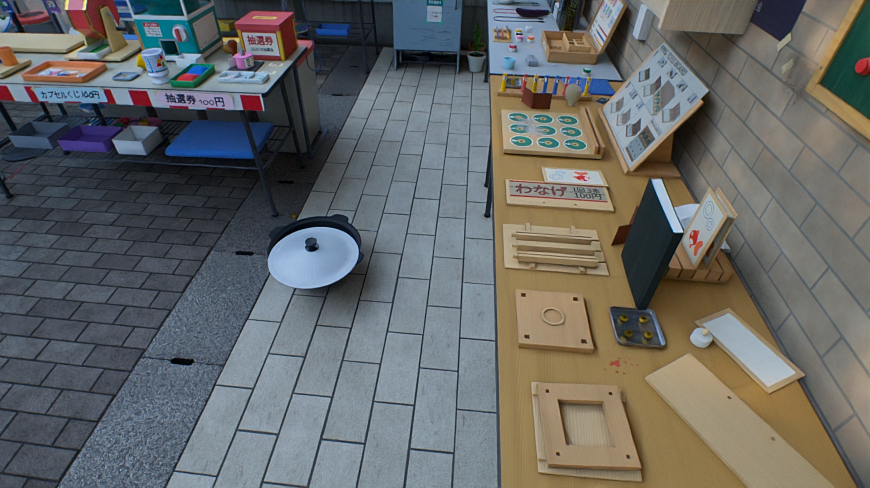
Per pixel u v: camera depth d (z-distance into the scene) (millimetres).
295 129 2564
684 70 1384
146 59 1846
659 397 848
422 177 2665
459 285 2017
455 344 1780
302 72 2621
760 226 1066
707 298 1037
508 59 2102
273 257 1881
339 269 1829
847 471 743
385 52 4260
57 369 1665
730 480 734
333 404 1582
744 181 1140
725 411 816
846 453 782
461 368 1698
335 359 1721
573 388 833
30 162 2751
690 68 1459
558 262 1095
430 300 1950
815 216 899
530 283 1067
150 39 2053
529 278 1079
